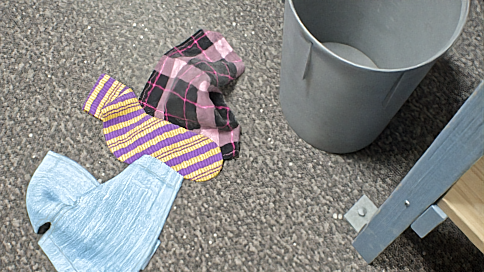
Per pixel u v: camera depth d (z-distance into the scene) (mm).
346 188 831
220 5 961
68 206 741
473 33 954
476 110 416
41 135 849
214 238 793
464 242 803
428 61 606
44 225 792
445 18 697
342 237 800
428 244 800
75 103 874
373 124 757
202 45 919
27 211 800
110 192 780
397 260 789
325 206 818
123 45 921
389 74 615
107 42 922
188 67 855
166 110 840
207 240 791
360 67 602
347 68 620
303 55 669
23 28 928
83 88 885
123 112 850
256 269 777
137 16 945
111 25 936
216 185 826
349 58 920
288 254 787
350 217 808
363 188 832
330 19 882
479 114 415
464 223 526
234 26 944
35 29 928
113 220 760
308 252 789
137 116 858
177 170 828
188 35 933
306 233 800
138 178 808
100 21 938
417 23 777
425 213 567
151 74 895
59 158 830
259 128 867
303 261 784
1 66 896
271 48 928
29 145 842
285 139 860
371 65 916
